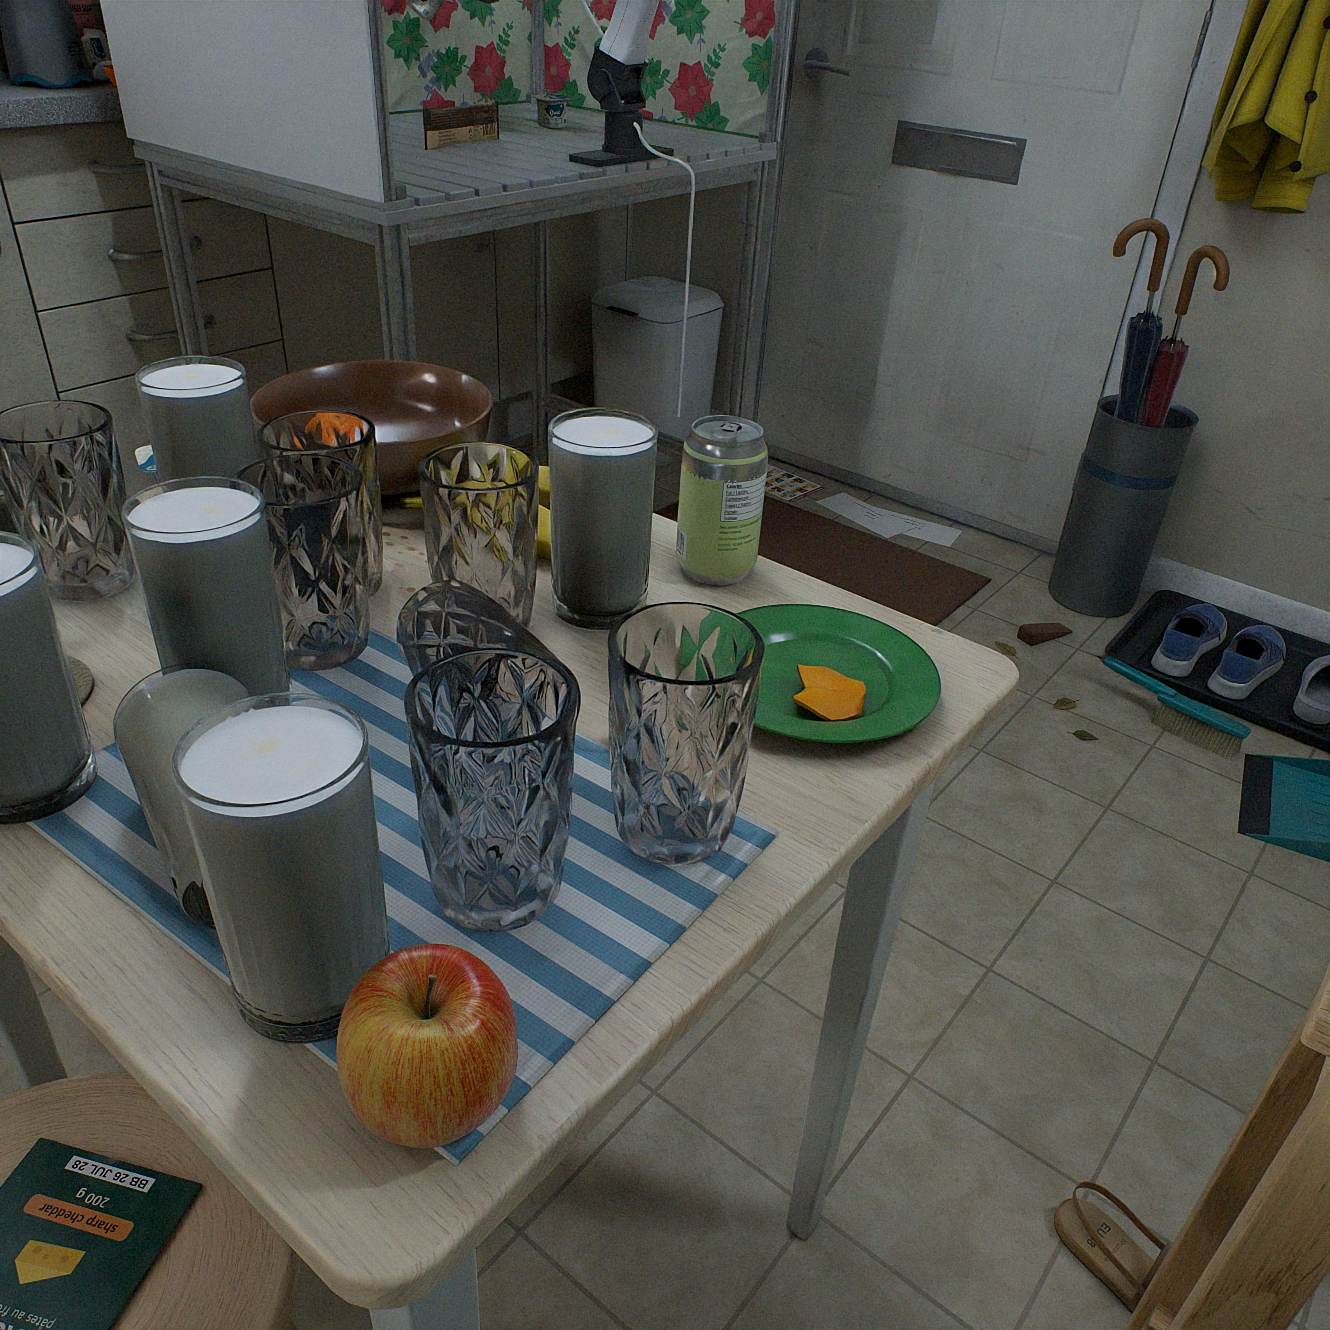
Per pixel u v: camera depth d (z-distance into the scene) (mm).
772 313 2800
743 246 2163
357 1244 425
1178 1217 1230
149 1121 768
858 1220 1209
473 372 2718
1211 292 2147
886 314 2598
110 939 544
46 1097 778
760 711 713
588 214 2818
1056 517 2539
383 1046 423
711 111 2130
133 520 613
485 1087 434
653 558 906
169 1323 660
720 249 2820
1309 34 1748
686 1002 530
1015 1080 1370
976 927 1583
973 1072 1377
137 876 577
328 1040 499
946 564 2509
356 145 1425
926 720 734
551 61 2318
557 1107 478
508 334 2761
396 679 739
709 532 841
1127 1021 1456
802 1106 1324
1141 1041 1430
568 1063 497
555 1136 468
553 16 2269
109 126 1854
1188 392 2248
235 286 2141
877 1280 1155
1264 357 2135
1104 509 2232
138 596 815
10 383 1888
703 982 540
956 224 2409
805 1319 1119
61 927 548
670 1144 1273
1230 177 1991
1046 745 1959
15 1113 767
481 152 1806
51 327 1905
